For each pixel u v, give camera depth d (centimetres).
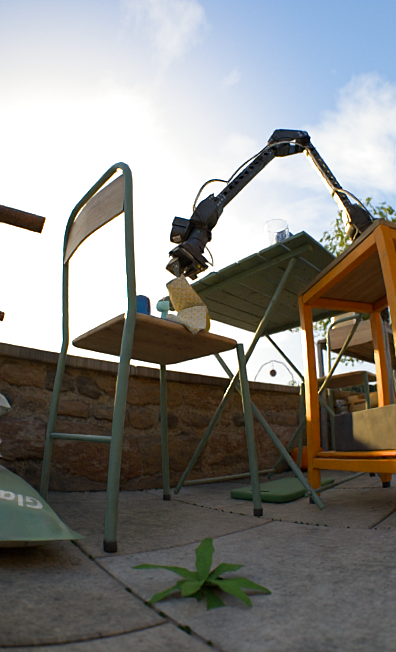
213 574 40.7
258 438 187.1
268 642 24.7
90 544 56.6
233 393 181.4
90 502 99.0
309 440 99.0
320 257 104.1
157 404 151.0
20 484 55.2
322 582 37.9
